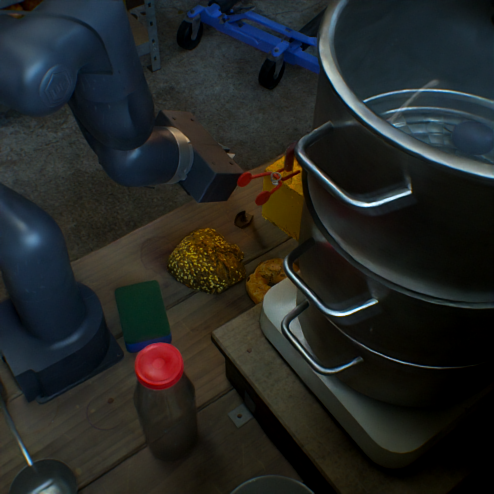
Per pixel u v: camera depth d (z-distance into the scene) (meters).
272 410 0.780
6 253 0.733
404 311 0.558
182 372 0.728
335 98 0.479
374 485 0.728
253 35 2.602
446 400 0.684
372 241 0.520
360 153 0.474
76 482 0.801
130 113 0.762
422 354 0.599
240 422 0.892
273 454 0.869
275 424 0.845
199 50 2.687
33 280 0.762
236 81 2.574
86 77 0.708
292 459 0.855
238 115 2.456
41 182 2.232
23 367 0.853
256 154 2.336
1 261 0.743
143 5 2.868
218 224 1.102
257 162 2.312
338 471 0.736
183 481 0.845
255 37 2.600
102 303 1.004
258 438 0.882
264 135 2.395
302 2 2.909
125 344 0.942
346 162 0.495
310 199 0.593
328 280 0.606
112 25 0.667
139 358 0.727
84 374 0.919
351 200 0.448
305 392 0.792
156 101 2.493
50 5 0.640
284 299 0.793
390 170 0.460
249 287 1.002
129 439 0.877
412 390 0.663
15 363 0.856
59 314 0.833
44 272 0.761
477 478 0.856
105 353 0.941
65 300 0.825
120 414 0.898
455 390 0.668
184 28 2.590
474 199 0.441
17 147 2.329
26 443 0.870
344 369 0.645
